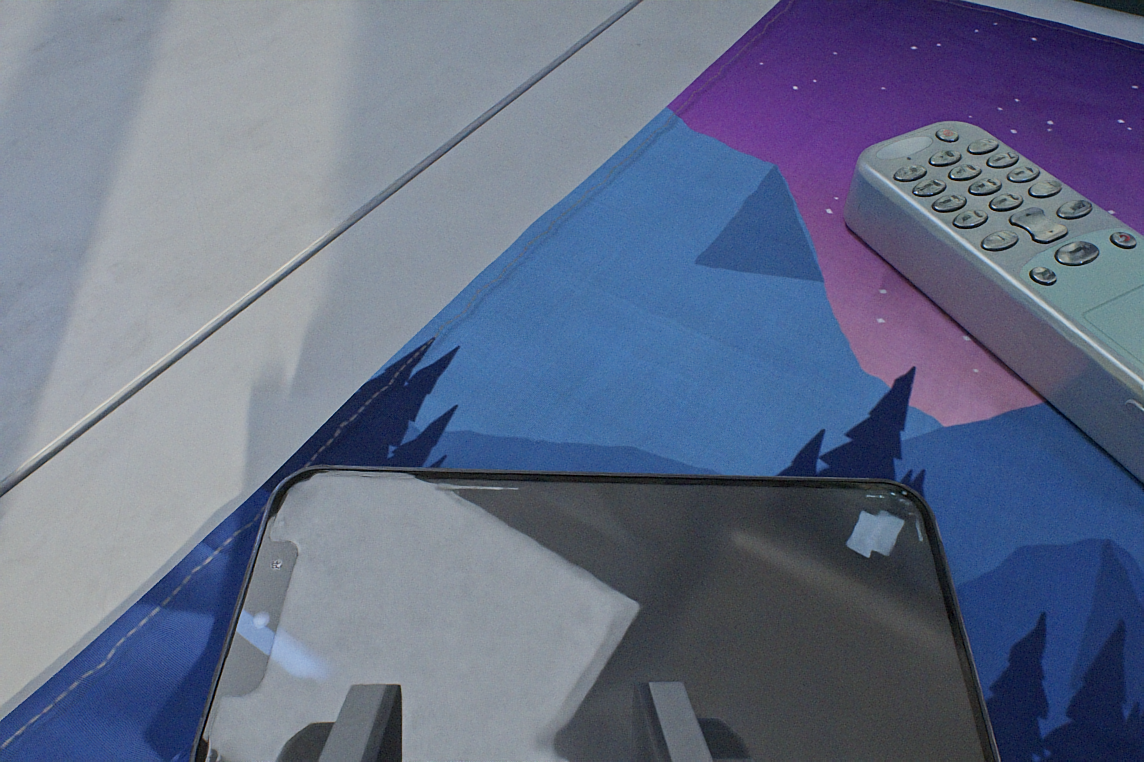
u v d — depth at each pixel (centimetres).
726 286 24.3
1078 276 21.1
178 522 19.4
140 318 23.9
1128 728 16.1
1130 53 33.1
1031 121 29.9
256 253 25.7
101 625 17.8
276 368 22.6
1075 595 17.9
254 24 35.5
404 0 36.8
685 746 10.4
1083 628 17.4
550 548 17.7
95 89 32.1
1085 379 20.0
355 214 27.1
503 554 17.7
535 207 27.1
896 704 15.6
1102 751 15.8
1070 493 19.6
